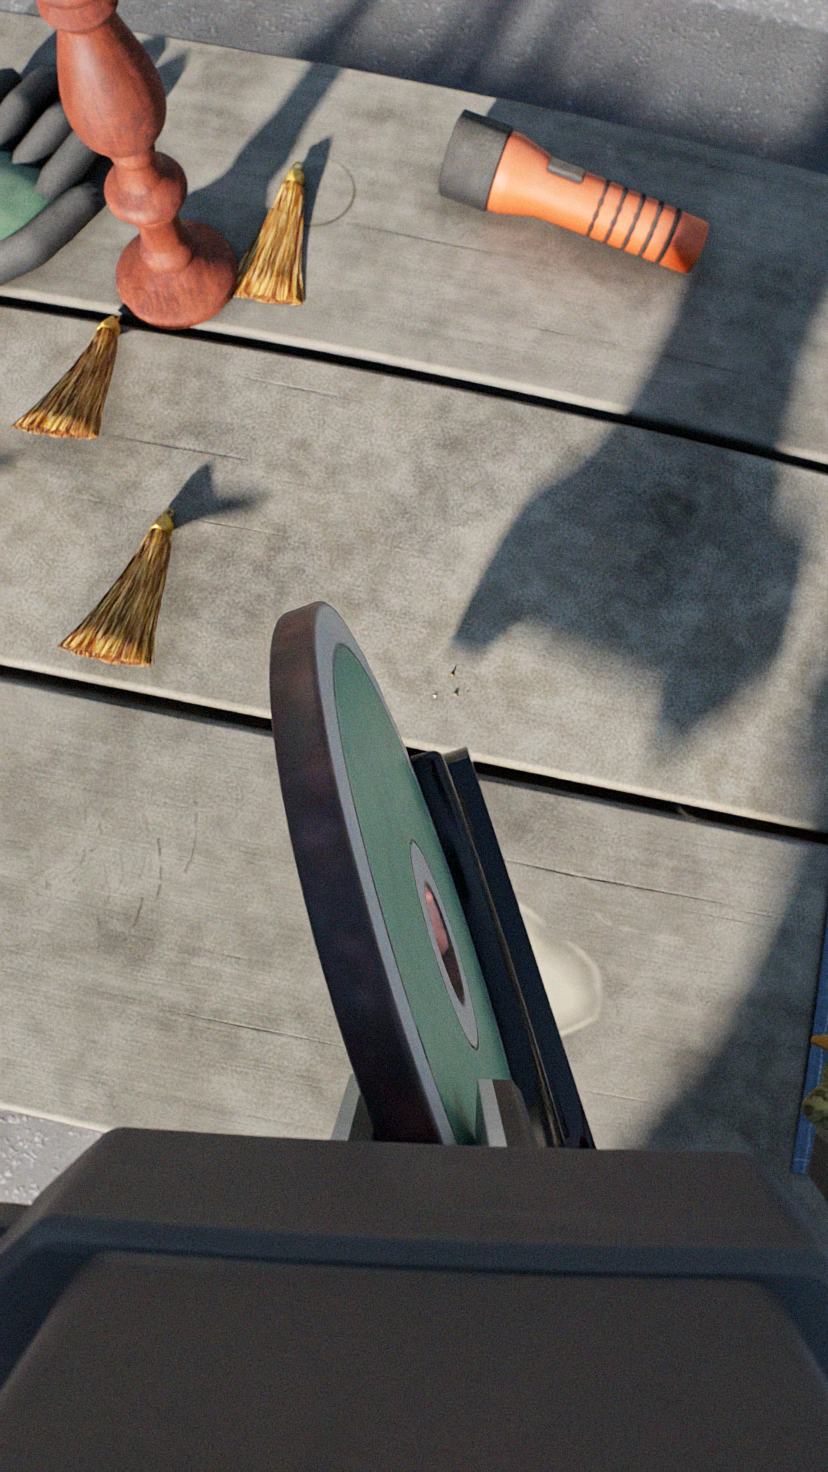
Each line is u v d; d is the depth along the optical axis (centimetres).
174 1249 9.3
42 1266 9.4
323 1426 7.0
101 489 48.8
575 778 47.3
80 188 49.9
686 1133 44.2
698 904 46.3
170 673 47.1
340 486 49.4
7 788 45.6
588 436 50.7
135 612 45.3
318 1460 6.6
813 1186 44.0
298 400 50.3
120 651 44.1
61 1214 9.5
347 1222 9.6
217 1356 7.8
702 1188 10.4
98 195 50.8
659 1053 44.9
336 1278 9.0
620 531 49.8
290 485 49.3
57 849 45.2
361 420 50.2
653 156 54.5
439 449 50.1
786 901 46.6
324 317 51.2
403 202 52.9
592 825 46.8
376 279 51.8
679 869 46.6
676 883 46.5
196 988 44.4
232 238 51.9
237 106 53.7
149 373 50.1
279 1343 8.0
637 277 52.8
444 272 52.1
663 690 48.3
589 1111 44.2
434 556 49.0
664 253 50.8
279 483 49.3
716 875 46.6
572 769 47.3
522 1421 7.1
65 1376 7.4
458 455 50.1
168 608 47.7
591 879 46.3
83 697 46.7
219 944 44.8
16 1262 9.4
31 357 50.0
